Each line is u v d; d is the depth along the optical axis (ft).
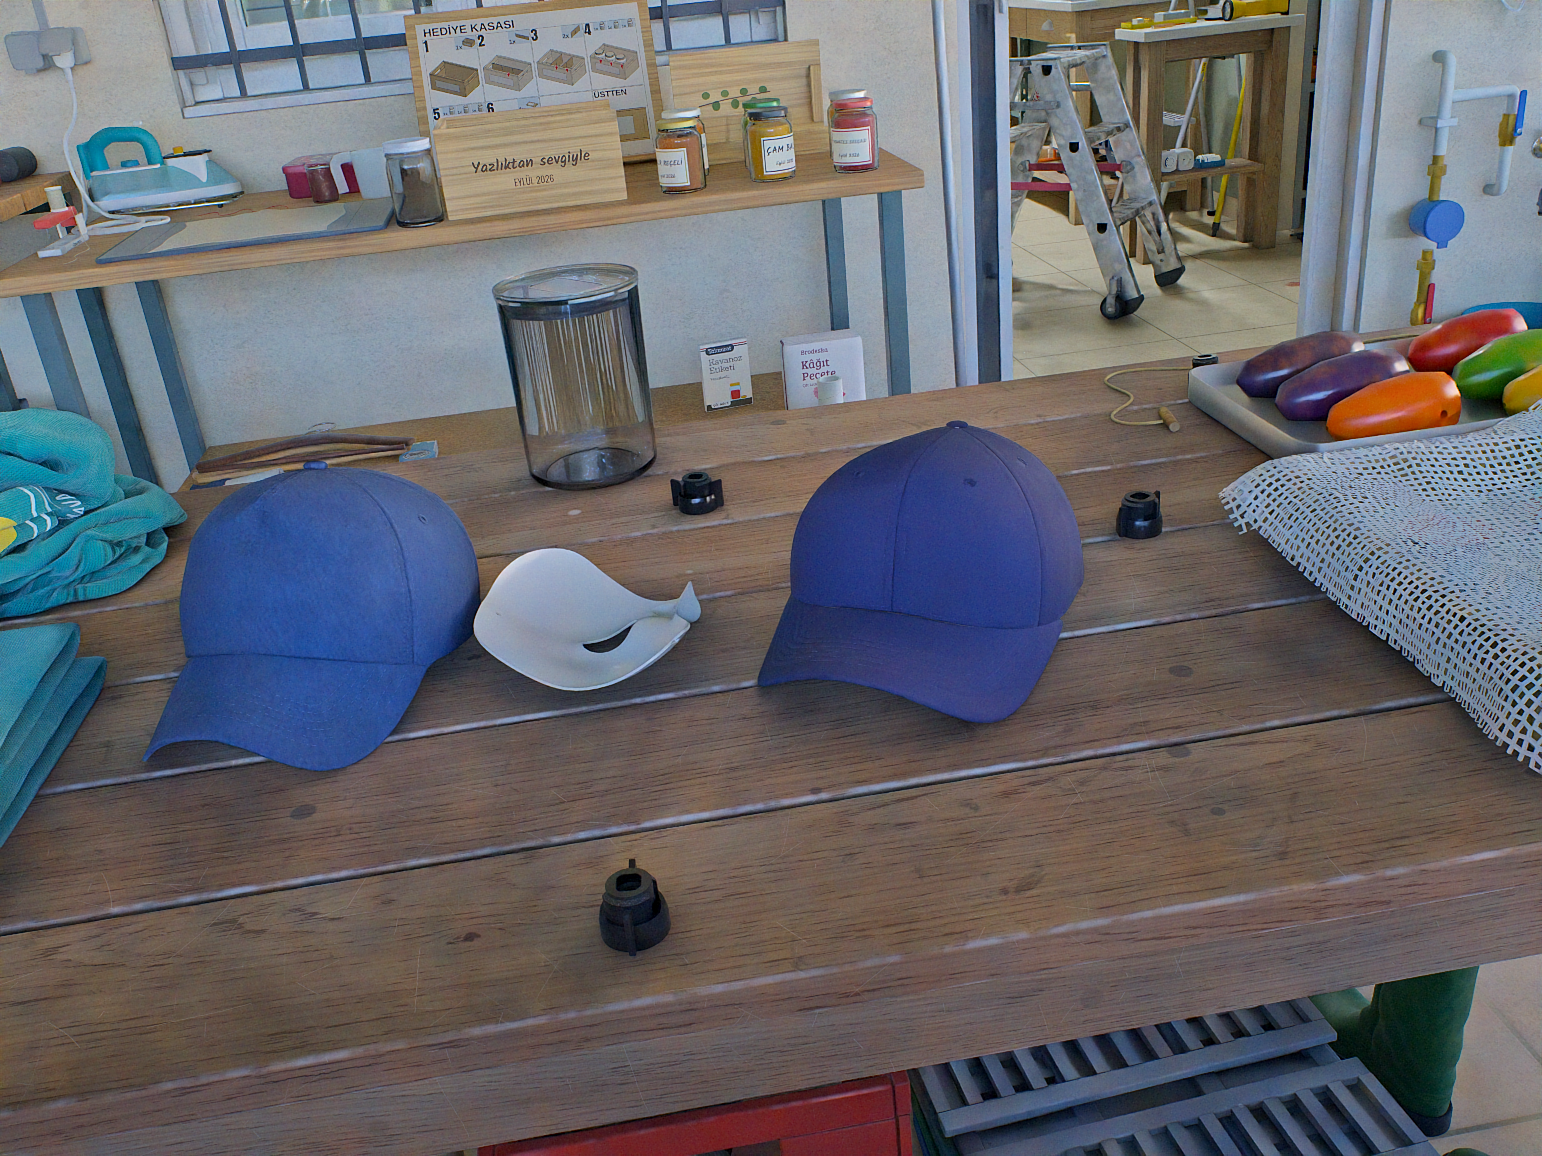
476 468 3.951
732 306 9.559
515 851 2.235
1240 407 3.564
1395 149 9.791
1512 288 10.382
